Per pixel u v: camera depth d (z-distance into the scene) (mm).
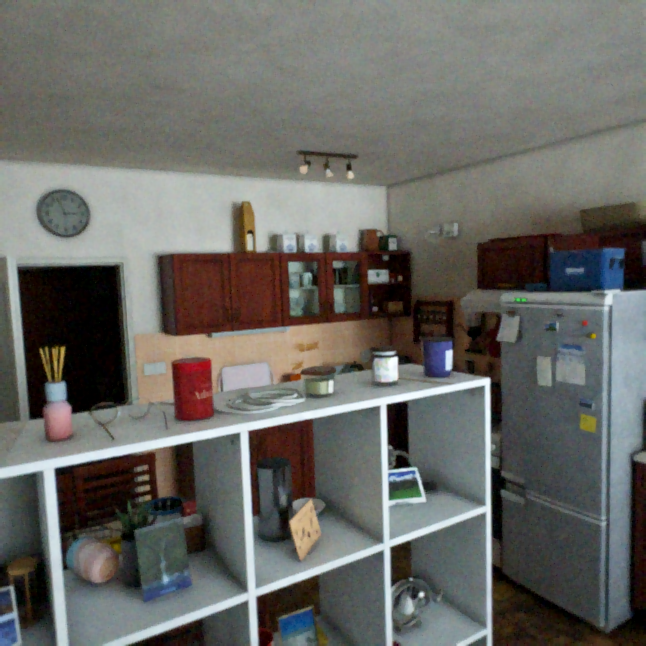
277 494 1361
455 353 4270
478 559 1577
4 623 1007
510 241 3364
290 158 3580
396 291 4810
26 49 1793
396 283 4602
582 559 2670
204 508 1374
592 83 2323
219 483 1262
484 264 3564
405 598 1651
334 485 1530
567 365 2653
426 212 4439
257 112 2562
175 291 3586
